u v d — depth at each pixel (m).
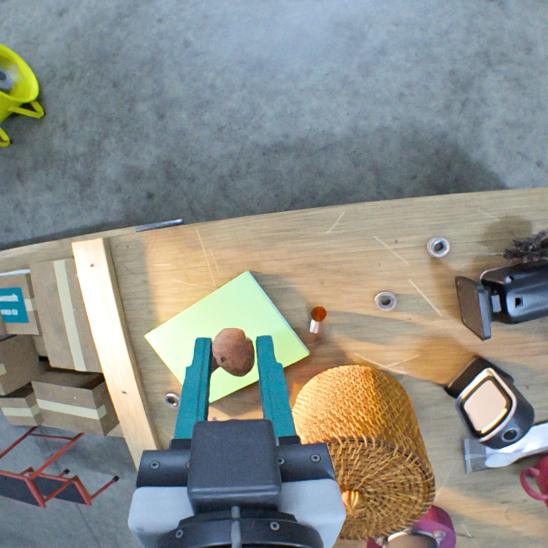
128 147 1.303
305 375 0.548
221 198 1.267
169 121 1.246
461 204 0.445
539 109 0.961
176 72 1.198
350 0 1.012
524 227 0.431
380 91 1.070
